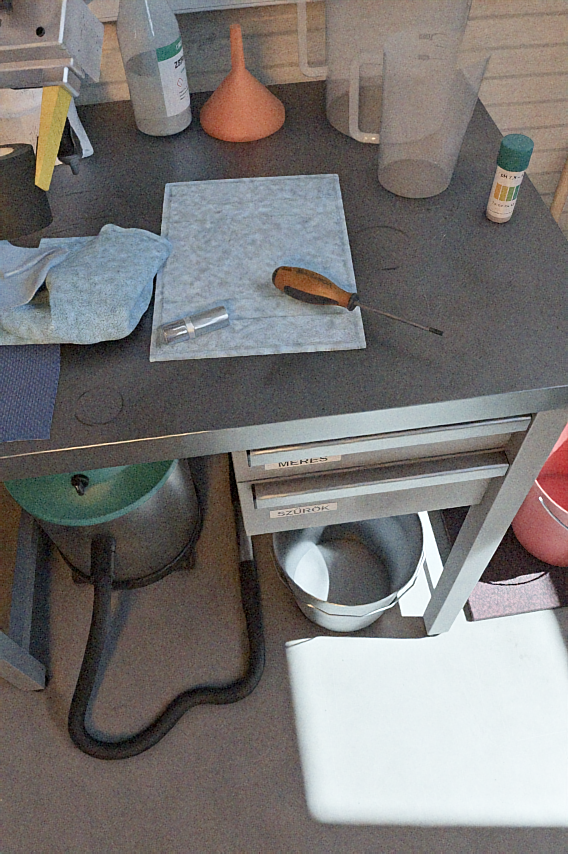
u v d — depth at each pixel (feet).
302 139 2.840
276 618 4.597
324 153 2.772
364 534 4.793
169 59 2.623
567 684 4.265
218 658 4.446
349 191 2.609
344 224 2.464
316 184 2.620
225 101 2.796
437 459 2.632
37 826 3.871
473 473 2.620
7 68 1.337
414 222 2.483
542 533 4.391
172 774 4.029
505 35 3.332
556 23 3.305
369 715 4.201
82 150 2.552
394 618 4.570
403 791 3.935
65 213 2.586
